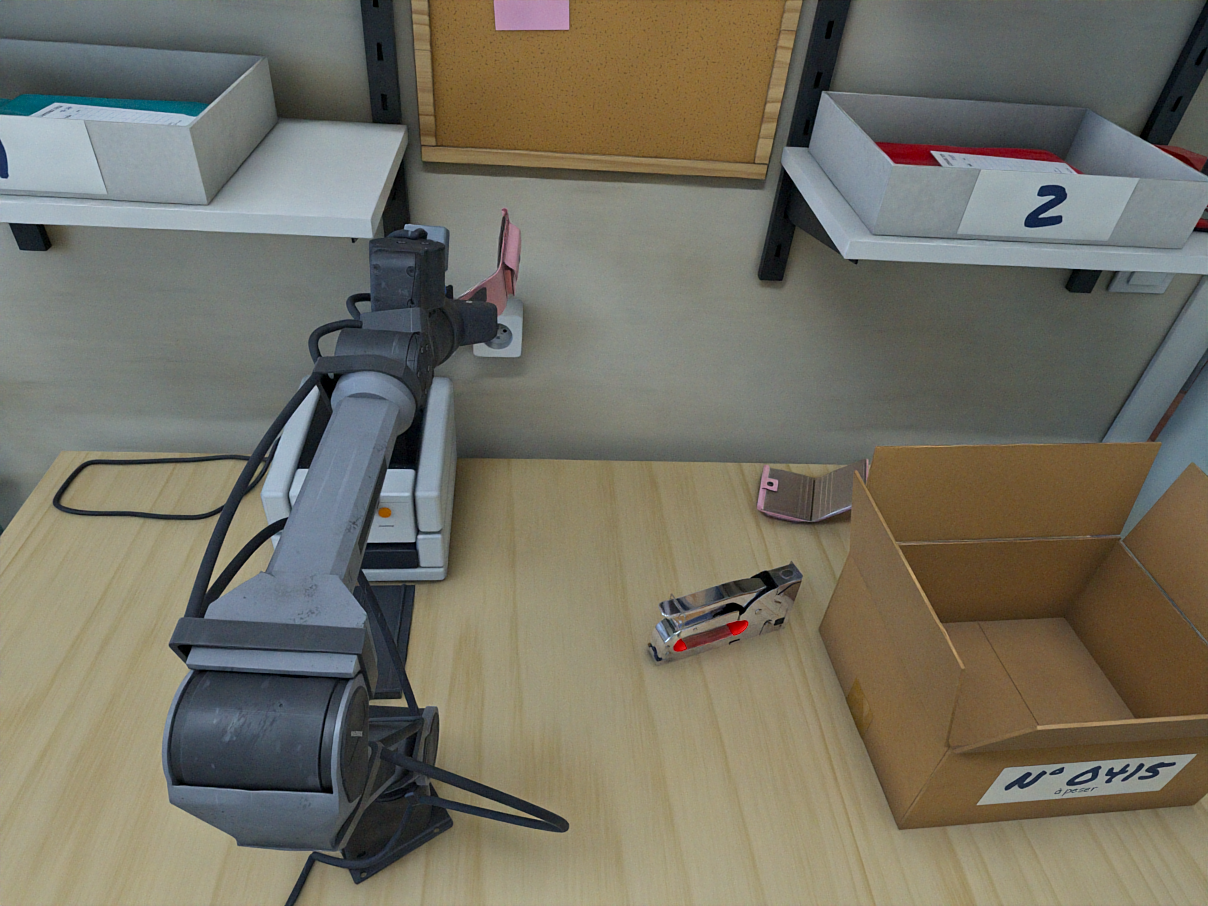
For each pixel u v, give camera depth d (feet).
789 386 3.781
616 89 2.843
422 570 3.074
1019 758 2.284
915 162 2.790
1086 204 2.386
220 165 2.295
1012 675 2.977
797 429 3.953
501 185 3.079
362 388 1.738
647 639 3.008
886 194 2.329
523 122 2.896
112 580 3.033
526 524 3.431
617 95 2.856
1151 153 2.620
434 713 2.179
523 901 2.266
